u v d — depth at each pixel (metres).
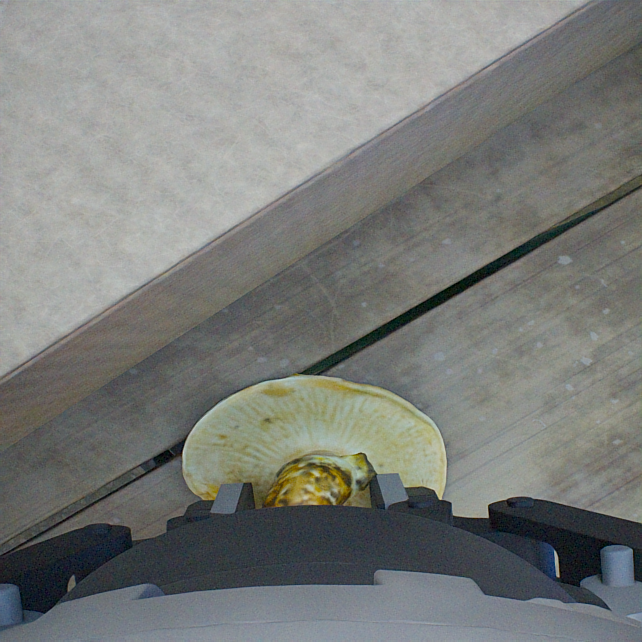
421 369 0.299
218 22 0.170
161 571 0.120
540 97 0.275
